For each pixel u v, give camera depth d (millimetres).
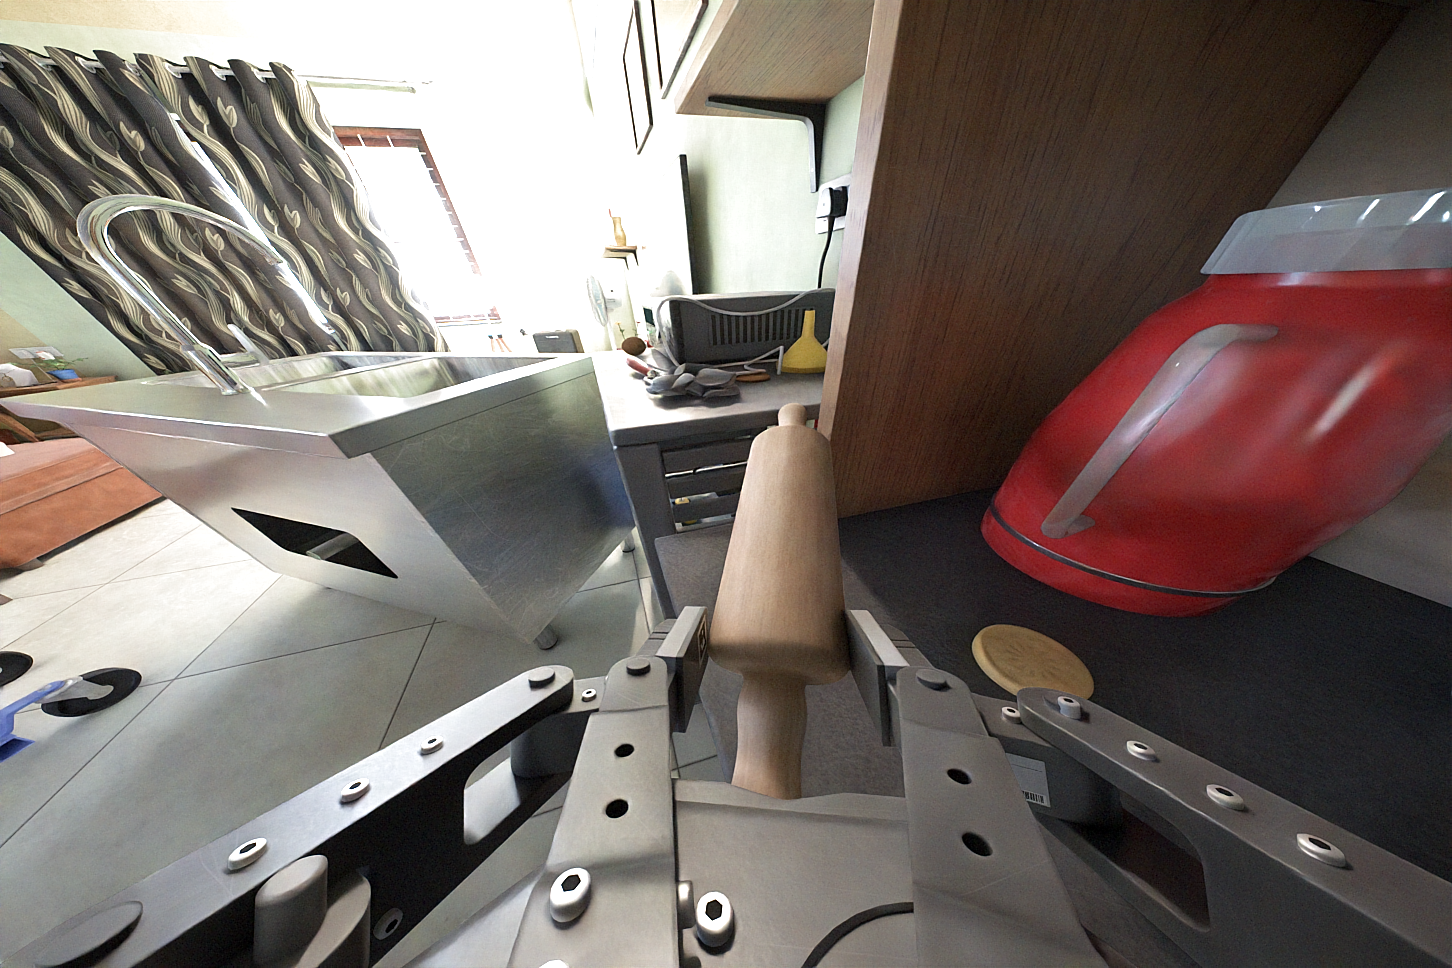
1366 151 202
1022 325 241
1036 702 65
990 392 272
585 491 992
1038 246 209
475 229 2864
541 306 3299
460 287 2692
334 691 930
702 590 251
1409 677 179
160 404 640
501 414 705
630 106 1610
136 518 1754
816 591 113
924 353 234
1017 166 179
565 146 2716
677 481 415
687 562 277
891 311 209
